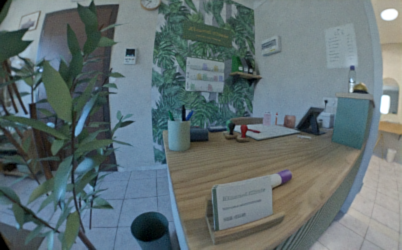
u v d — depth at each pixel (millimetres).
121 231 633
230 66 1743
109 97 1228
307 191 194
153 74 1383
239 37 1712
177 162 316
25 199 427
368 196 758
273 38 1404
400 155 1084
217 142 489
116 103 1274
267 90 1710
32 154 730
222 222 130
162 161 1608
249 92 1945
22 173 593
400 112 1117
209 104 1725
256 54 1840
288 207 164
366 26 483
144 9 1155
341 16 649
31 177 667
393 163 1163
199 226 139
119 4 1016
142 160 1502
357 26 553
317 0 796
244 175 267
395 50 987
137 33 1204
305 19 1000
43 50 716
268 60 1631
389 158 1246
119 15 1059
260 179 158
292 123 797
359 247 351
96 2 883
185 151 390
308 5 909
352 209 698
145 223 603
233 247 109
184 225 139
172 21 1325
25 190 504
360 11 477
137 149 1457
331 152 370
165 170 1568
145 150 1499
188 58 1493
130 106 1346
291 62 1297
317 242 537
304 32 1058
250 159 347
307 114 658
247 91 1927
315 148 420
